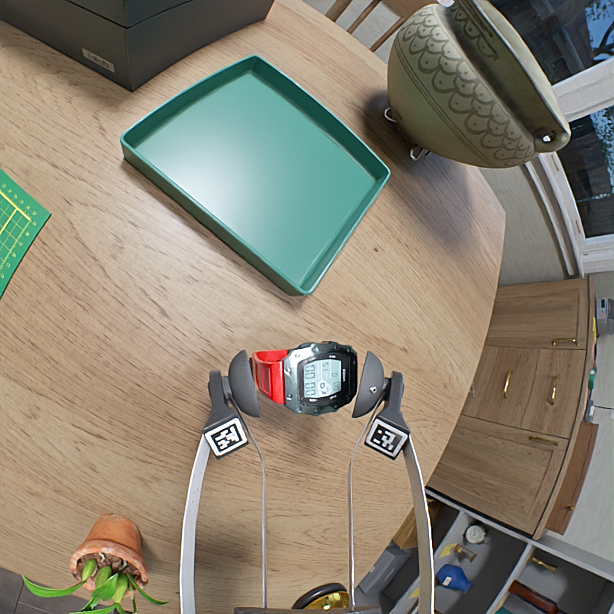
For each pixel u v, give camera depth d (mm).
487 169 910
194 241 196
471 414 1117
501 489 750
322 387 153
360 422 256
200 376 193
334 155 254
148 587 139
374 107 296
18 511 99
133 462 161
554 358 876
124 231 171
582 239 854
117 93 159
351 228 228
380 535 268
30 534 99
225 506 190
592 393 853
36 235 134
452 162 369
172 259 188
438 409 314
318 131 247
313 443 232
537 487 632
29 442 119
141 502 157
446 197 346
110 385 160
